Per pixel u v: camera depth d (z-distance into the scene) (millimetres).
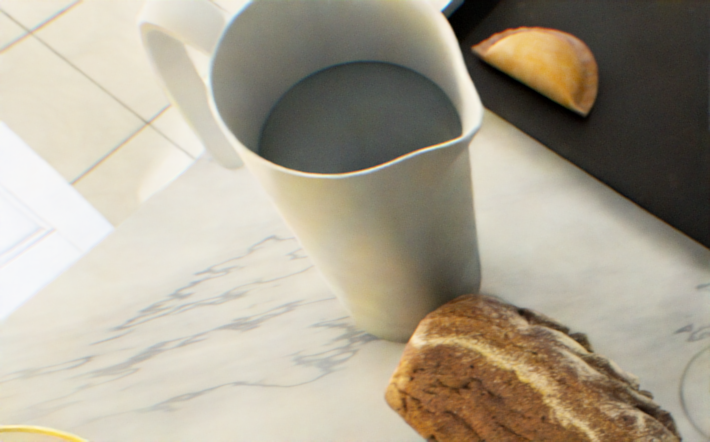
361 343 459
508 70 515
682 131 509
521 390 364
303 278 474
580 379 359
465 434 368
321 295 470
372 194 309
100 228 1456
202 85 385
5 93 1629
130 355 456
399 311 413
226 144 412
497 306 378
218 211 490
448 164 318
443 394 373
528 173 501
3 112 1614
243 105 340
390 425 441
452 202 353
